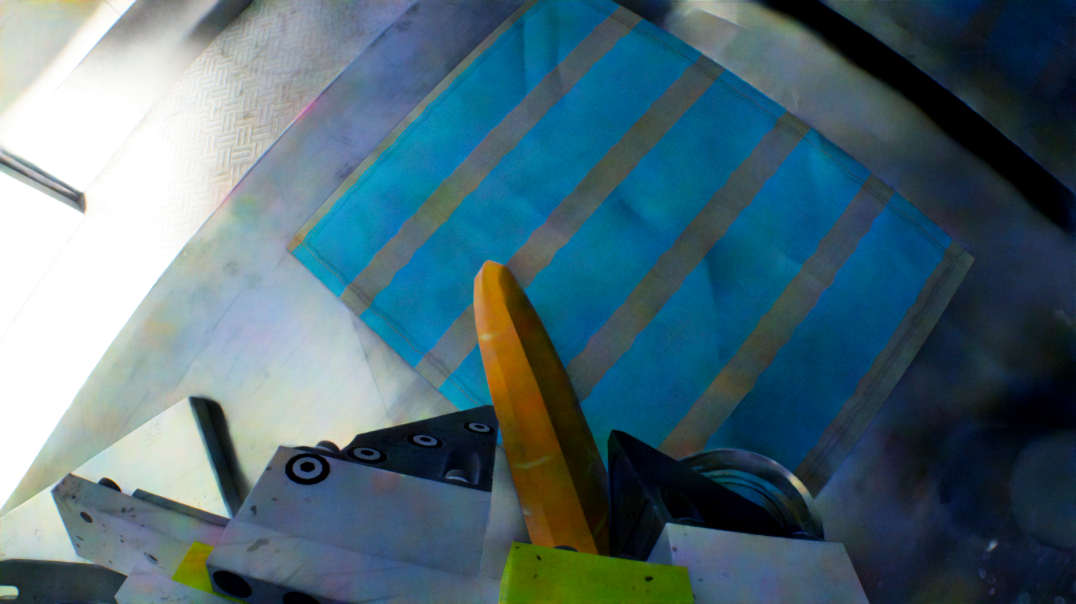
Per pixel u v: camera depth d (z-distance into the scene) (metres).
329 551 0.083
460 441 0.133
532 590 0.075
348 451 0.111
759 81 0.311
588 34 0.329
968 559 0.239
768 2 0.323
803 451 0.263
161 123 1.505
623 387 0.280
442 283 0.303
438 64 0.338
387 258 0.311
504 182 0.312
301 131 0.340
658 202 0.300
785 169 0.296
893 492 0.253
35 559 0.283
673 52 0.320
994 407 0.254
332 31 1.487
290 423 0.298
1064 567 0.229
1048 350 0.255
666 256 0.292
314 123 0.340
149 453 0.289
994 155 0.283
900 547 0.246
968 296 0.268
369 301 0.306
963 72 0.262
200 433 0.288
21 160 1.258
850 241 0.283
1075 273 0.261
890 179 0.288
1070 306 0.258
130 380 0.318
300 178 0.332
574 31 0.330
